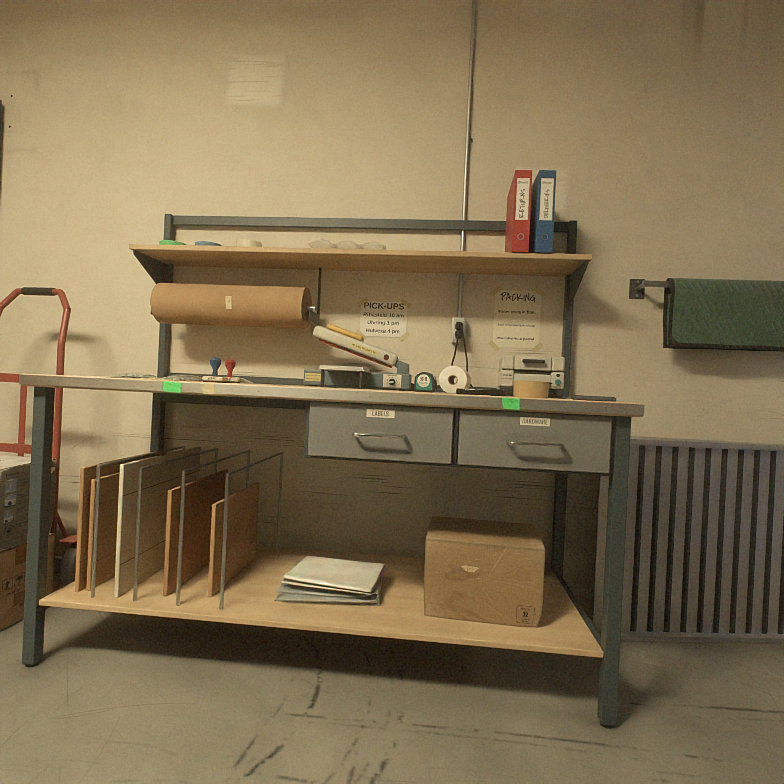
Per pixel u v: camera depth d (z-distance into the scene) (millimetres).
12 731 1283
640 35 2088
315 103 2213
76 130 2315
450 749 1293
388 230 2183
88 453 2309
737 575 1974
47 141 2328
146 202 2284
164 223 2224
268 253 1954
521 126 2132
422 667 1668
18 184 2341
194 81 2264
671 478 1956
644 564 1953
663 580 1958
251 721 1364
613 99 2098
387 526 2183
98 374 2305
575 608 1692
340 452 1460
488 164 2144
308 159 2216
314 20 2214
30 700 1407
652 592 1950
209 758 1224
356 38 2197
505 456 1417
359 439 1455
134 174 2290
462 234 2134
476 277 2149
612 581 1401
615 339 2096
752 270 2047
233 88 2247
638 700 1542
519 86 2133
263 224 2203
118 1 2297
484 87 2146
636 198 2089
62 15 2322
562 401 1382
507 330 2135
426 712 1437
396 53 2181
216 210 2254
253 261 2097
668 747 1339
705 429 2063
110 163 2300
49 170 2327
